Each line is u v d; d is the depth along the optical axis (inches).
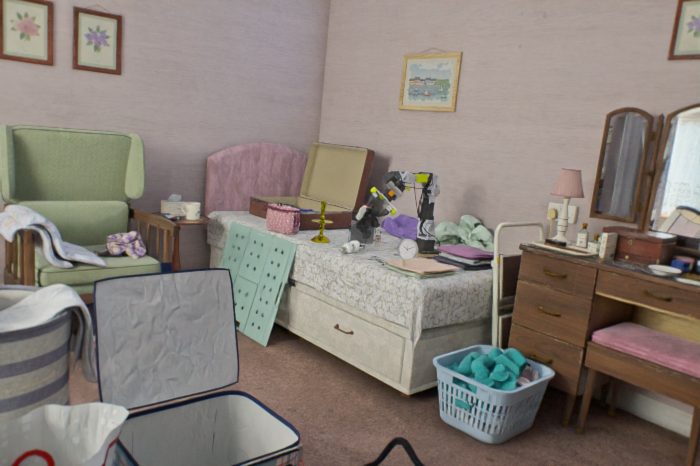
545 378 92.69
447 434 91.88
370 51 154.56
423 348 100.57
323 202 122.33
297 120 166.59
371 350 106.60
